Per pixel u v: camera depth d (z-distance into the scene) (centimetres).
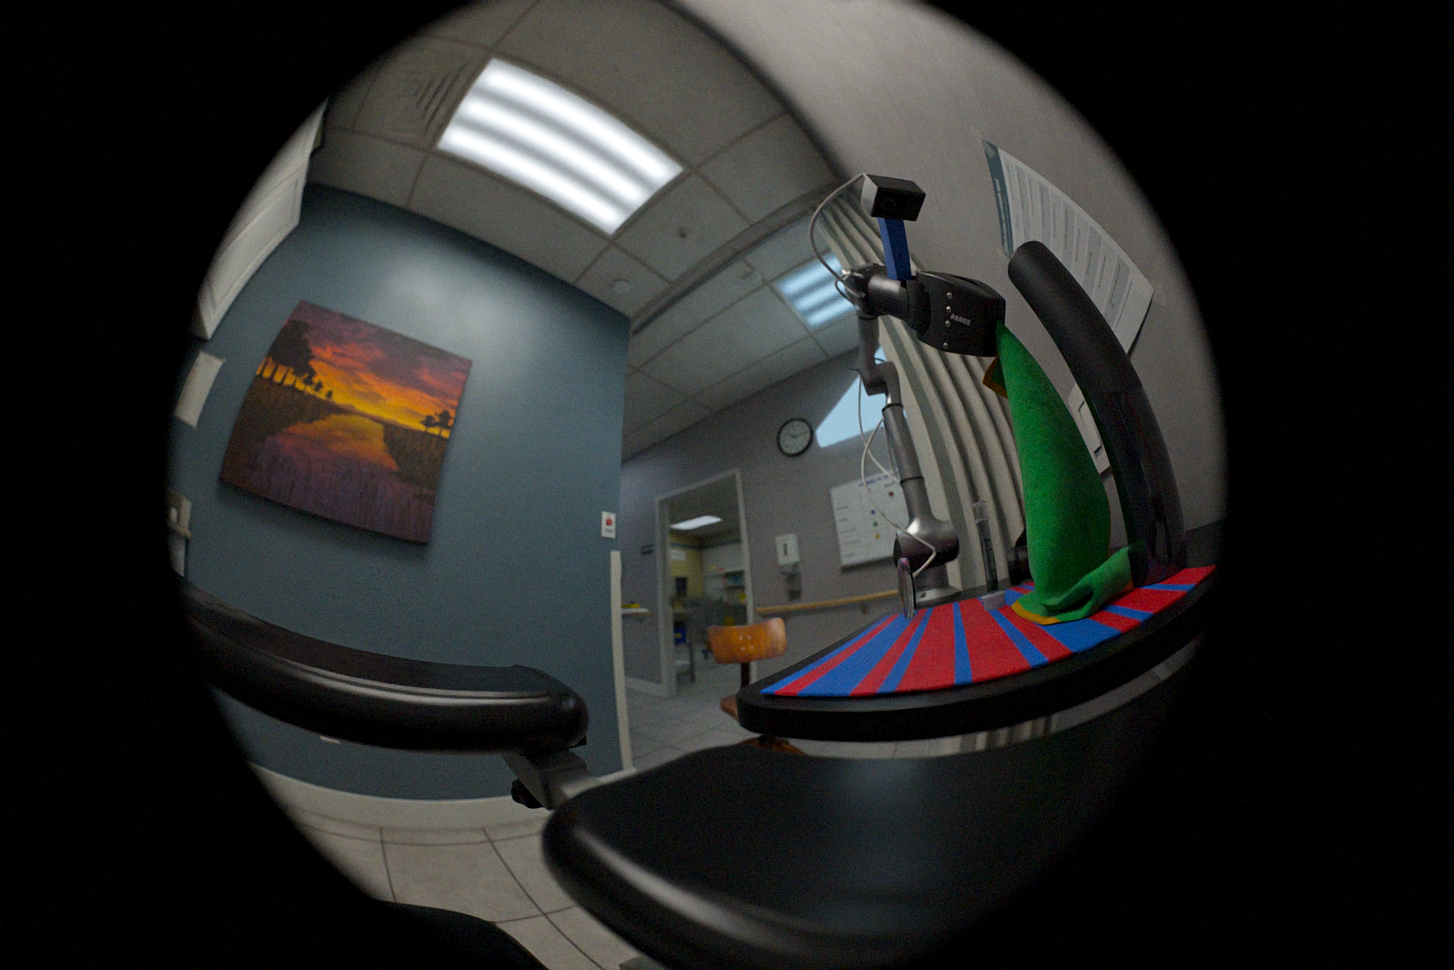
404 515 82.0
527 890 29.4
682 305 196.8
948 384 73.7
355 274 70.0
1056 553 11.9
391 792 38.2
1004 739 37.6
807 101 52.1
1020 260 12.1
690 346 234.1
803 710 12.2
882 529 194.2
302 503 51.2
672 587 745.4
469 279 119.7
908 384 84.1
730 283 180.9
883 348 96.3
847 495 216.8
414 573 82.0
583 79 56.1
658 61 52.8
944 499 72.0
